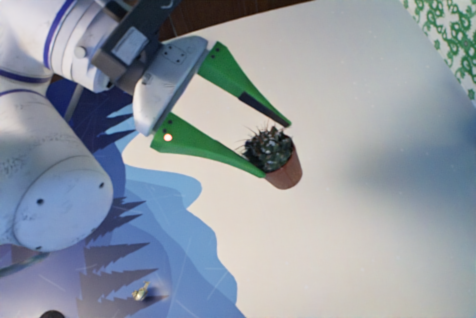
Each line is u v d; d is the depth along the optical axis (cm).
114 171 86.1
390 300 67.2
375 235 71.5
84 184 30.4
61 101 96.9
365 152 77.5
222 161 38.6
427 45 84.2
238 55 91.6
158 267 76.7
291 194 77.1
